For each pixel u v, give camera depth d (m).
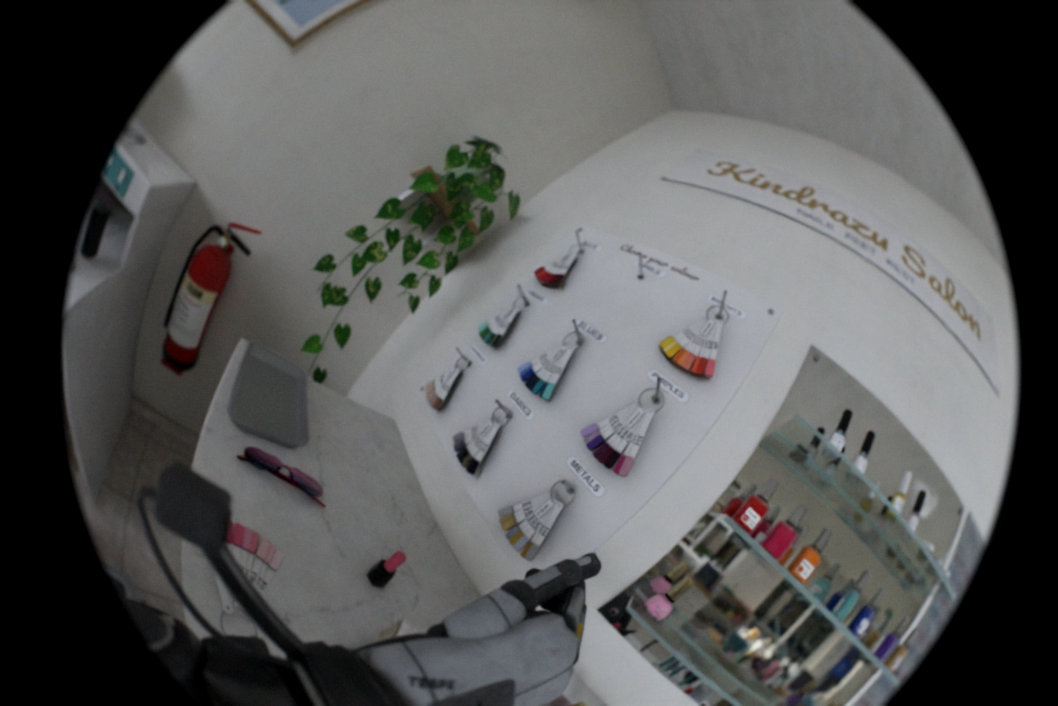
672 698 0.168
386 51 0.329
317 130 0.390
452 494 0.517
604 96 0.795
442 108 0.566
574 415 0.464
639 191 0.709
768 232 0.450
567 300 0.593
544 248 0.757
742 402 0.358
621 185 0.764
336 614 0.171
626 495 0.366
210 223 0.297
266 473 0.237
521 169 0.861
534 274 0.687
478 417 0.554
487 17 0.369
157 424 0.288
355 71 0.328
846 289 0.307
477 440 0.505
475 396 0.584
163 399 0.312
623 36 0.580
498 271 0.802
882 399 0.208
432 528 0.469
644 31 0.574
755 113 0.648
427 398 0.620
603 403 0.451
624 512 0.355
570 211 0.801
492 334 0.613
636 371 0.449
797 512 0.209
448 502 0.512
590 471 0.408
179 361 0.295
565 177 0.954
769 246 0.437
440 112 0.573
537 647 0.077
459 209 0.588
